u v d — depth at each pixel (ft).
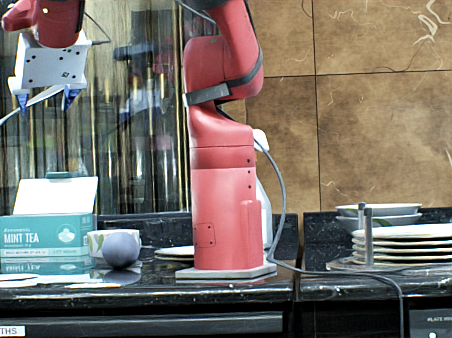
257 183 7.622
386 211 7.221
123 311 5.550
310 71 8.182
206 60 5.717
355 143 8.159
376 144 8.149
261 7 8.207
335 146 8.168
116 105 17.855
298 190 8.184
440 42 8.123
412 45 8.136
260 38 8.206
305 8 8.186
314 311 5.492
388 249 5.799
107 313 5.555
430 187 8.123
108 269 6.464
